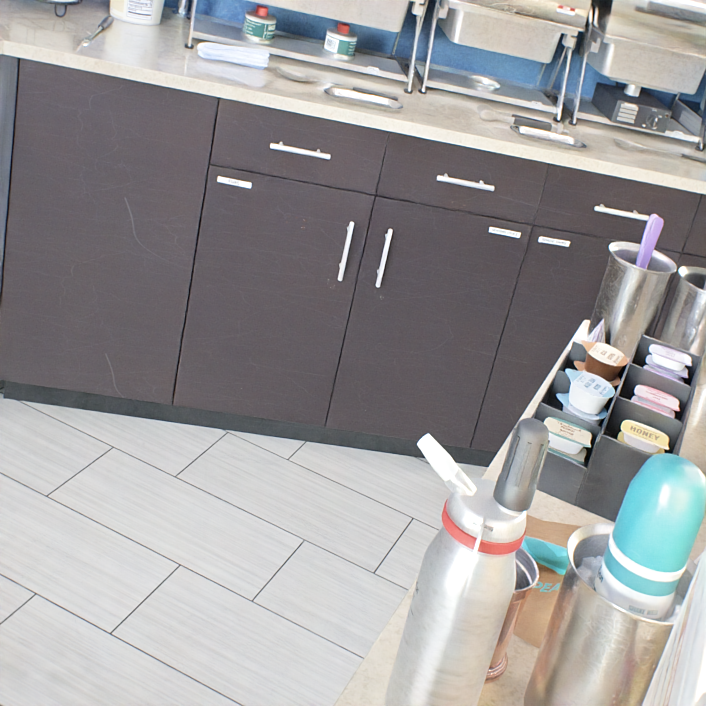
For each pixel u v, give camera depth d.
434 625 0.917
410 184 2.839
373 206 2.857
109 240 2.818
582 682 0.948
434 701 0.940
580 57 3.447
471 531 0.881
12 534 2.594
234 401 3.054
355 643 2.536
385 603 2.684
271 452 3.149
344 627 2.575
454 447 3.302
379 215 2.866
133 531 2.704
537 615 1.129
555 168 2.862
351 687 1.001
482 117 2.914
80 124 2.685
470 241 2.924
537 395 1.596
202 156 2.751
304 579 2.693
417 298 2.979
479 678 0.943
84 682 2.252
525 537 1.189
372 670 1.026
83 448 2.958
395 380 3.079
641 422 1.411
